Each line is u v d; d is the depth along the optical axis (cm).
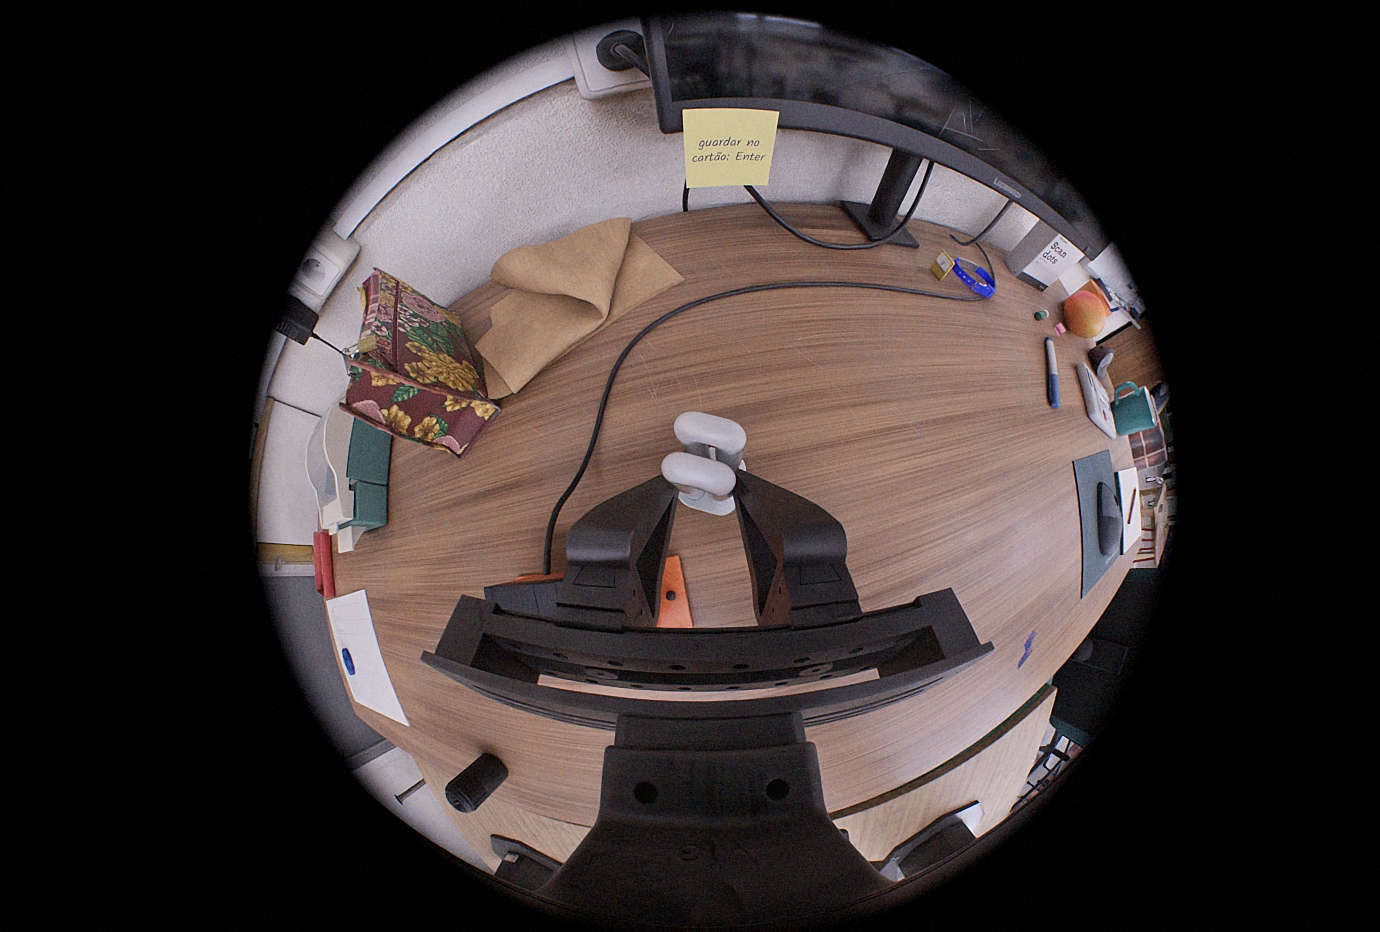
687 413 9.4
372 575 19.1
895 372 20.2
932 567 17.6
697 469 9.0
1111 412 18.2
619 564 7.1
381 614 18.2
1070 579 15.7
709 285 22.1
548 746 16.1
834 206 24.4
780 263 22.4
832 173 21.2
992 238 24.9
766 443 19.6
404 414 12.8
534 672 7.1
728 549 18.6
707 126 7.3
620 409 20.5
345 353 6.7
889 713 15.8
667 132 7.5
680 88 5.1
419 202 10.7
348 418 14.6
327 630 41.9
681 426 9.3
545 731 16.4
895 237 22.4
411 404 13.1
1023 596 16.3
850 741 15.6
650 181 21.3
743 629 6.3
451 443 19.3
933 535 18.0
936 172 16.9
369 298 10.5
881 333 20.9
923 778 16.8
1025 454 18.5
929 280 22.1
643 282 22.0
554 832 15.7
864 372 20.3
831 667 6.5
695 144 8.4
